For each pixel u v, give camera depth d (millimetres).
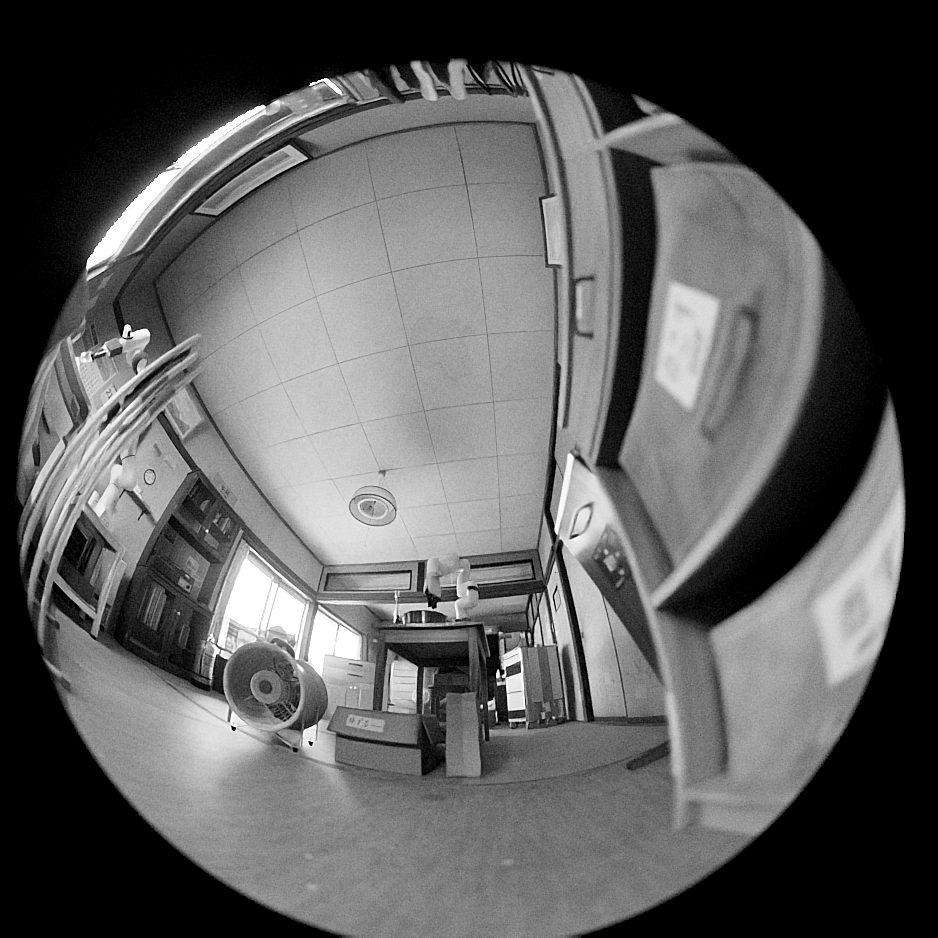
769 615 115
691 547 226
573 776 466
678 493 244
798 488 122
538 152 656
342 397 2181
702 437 175
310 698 834
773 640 102
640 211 148
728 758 113
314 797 289
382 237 1226
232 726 553
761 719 79
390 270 1429
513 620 5973
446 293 1591
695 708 188
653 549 348
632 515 393
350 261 1332
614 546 605
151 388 329
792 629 82
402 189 943
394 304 1631
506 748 1122
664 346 210
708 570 220
